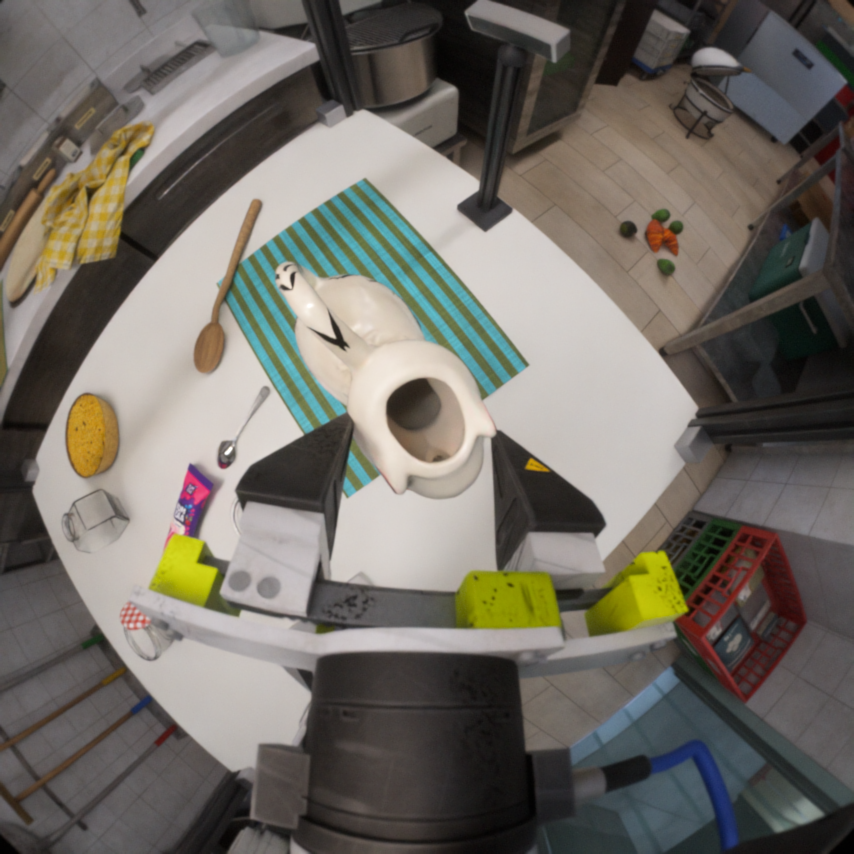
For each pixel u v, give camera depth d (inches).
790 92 26.82
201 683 16.34
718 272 47.73
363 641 2.48
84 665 35.03
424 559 16.63
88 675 34.15
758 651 28.66
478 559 16.53
